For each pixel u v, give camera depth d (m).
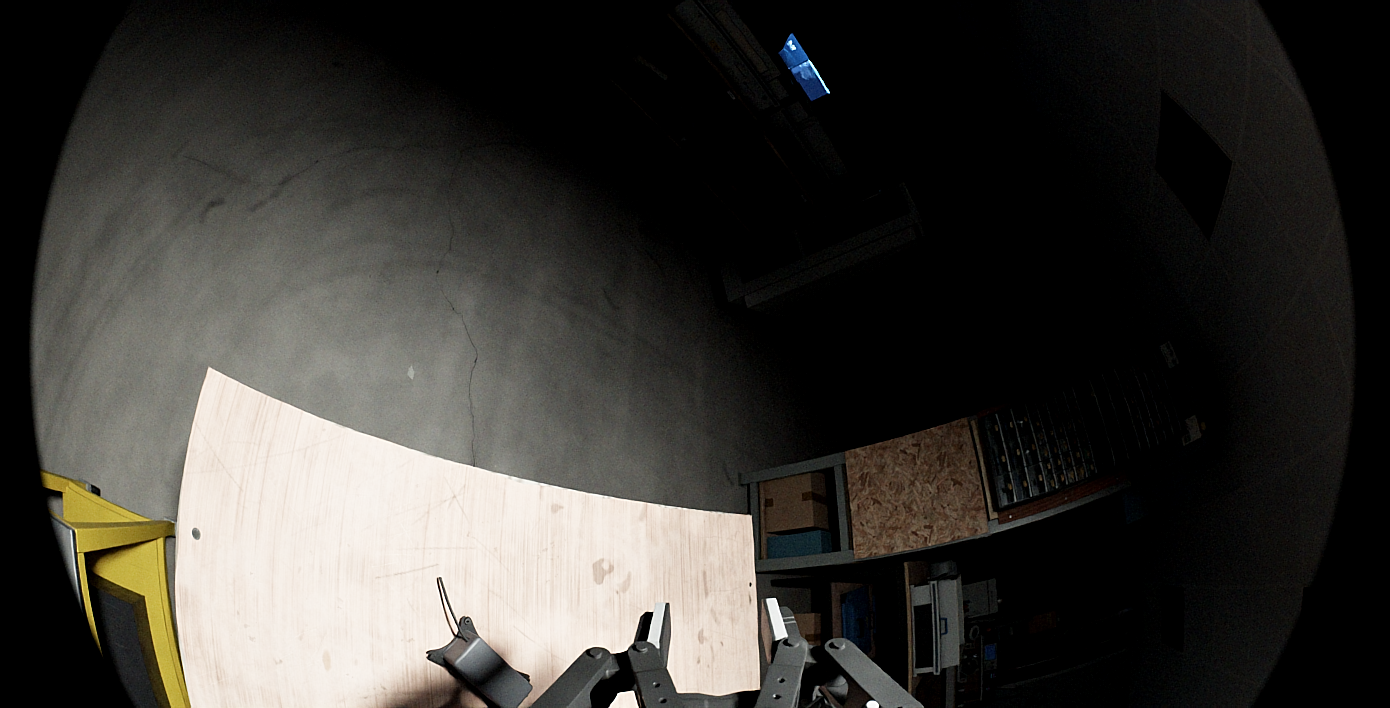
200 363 0.484
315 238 0.828
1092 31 1.084
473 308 1.257
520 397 1.314
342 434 0.246
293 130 0.762
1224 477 0.870
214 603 0.103
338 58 0.895
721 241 3.061
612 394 1.675
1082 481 1.054
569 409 1.470
